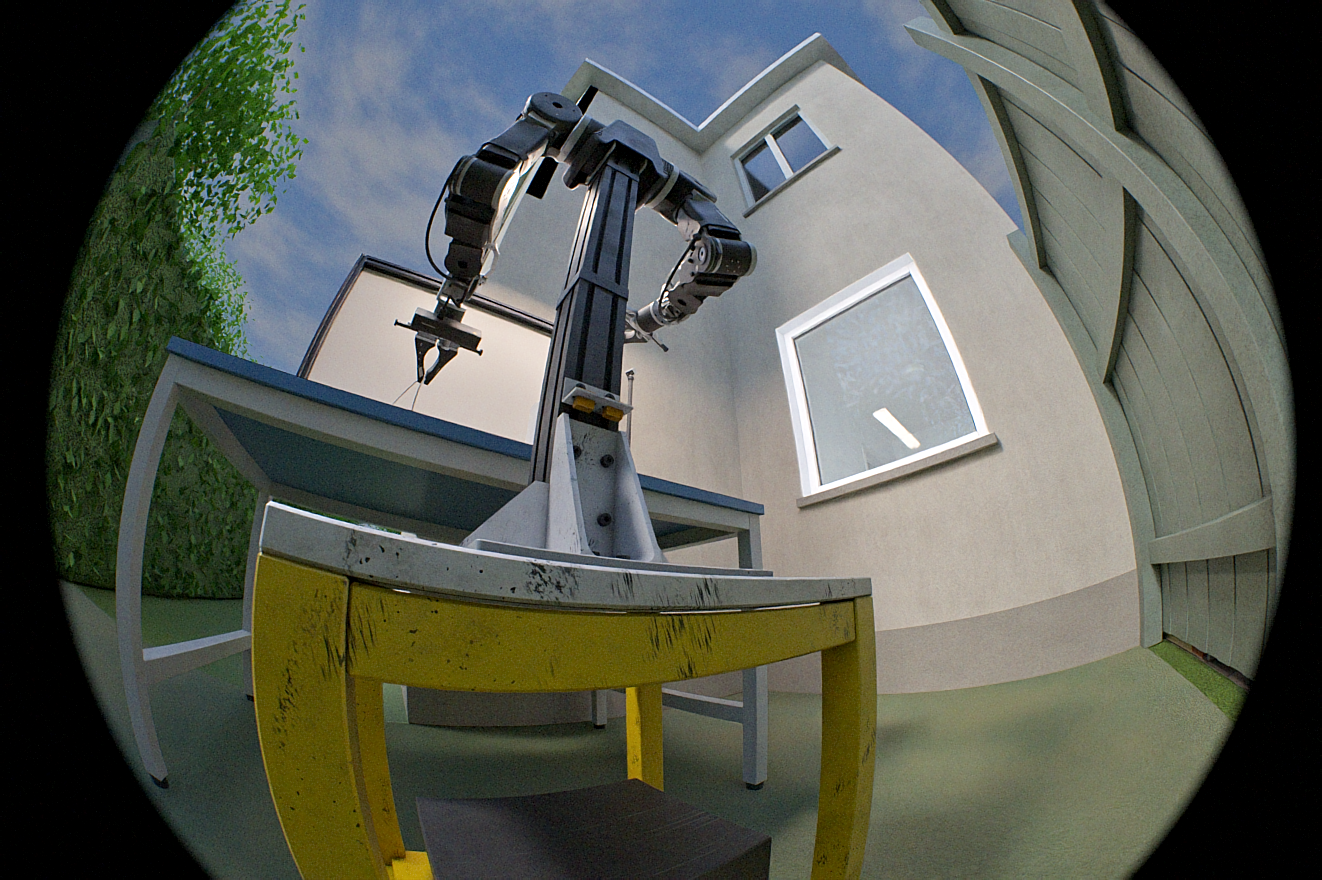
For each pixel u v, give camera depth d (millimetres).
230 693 424
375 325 1149
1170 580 406
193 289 704
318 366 968
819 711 1274
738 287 2842
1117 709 310
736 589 184
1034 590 977
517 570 124
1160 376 399
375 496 832
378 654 86
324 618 77
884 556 1555
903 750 711
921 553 1420
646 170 567
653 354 2208
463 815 202
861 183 2048
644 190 599
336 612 81
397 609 95
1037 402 1114
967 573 1231
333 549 86
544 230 1955
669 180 589
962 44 362
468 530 1158
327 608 79
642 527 278
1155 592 485
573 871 155
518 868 146
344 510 902
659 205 631
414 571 102
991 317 1321
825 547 1811
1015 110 467
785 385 2270
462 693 1045
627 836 214
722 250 531
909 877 229
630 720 420
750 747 717
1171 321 275
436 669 96
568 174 531
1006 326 1257
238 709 384
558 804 262
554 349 384
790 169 2753
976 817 301
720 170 3564
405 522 1028
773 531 2088
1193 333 197
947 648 1195
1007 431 1215
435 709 960
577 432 319
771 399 2334
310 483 753
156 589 565
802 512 1972
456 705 1013
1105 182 272
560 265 1954
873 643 256
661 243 2677
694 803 621
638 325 810
